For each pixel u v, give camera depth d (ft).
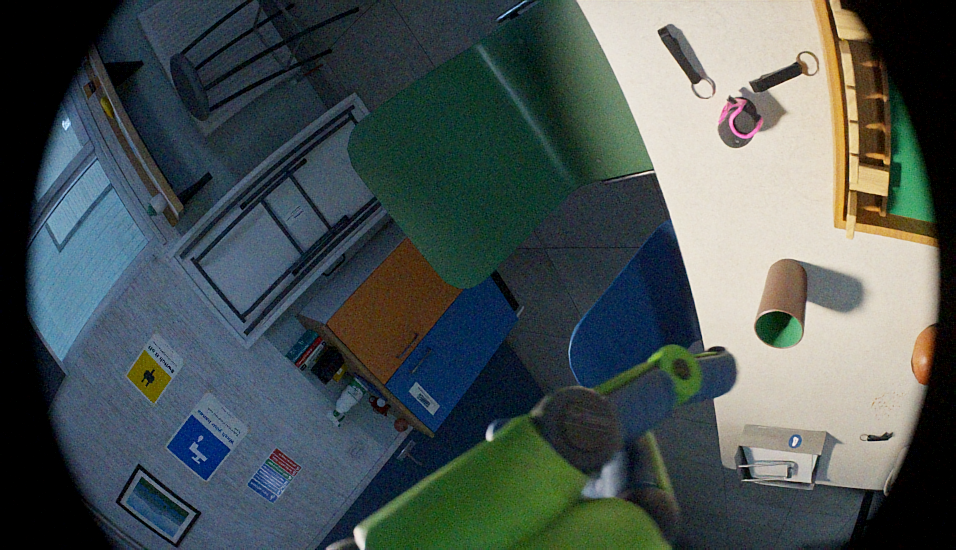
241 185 5.367
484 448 0.265
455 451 8.683
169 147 4.737
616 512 0.225
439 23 4.356
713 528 11.299
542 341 8.596
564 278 6.642
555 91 2.622
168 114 4.629
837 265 1.171
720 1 0.866
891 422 1.285
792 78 0.858
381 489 7.474
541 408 0.287
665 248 2.862
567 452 0.267
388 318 6.086
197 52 4.534
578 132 2.766
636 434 0.315
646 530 0.216
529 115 2.838
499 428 0.519
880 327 1.129
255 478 5.780
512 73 2.679
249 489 5.691
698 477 8.964
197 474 5.064
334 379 6.436
